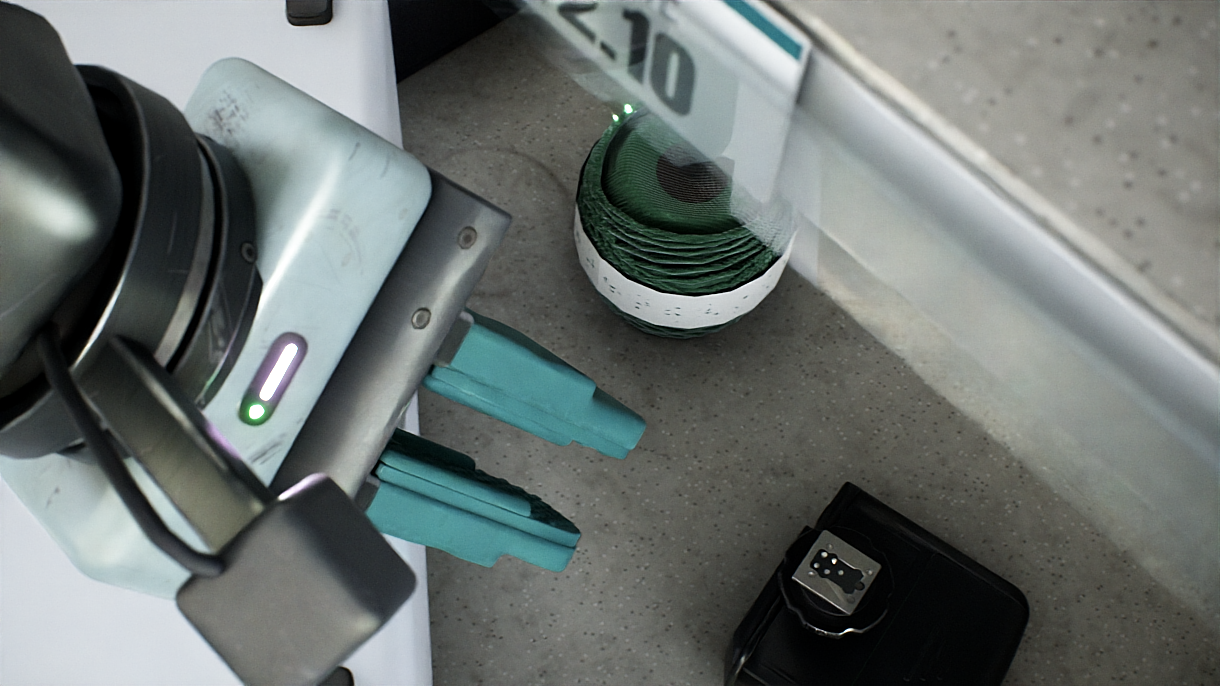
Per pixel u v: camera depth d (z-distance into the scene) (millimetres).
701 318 548
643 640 529
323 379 312
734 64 203
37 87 261
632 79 225
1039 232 184
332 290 304
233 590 236
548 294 585
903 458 560
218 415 299
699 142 222
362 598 234
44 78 265
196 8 455
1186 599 541
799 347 578
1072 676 528
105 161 260
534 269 589
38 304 259
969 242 195
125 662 372
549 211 600
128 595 379
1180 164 187
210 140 304
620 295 548
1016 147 187
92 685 370
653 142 539
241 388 300
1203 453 187
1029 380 204
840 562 490
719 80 208
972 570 507
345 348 313
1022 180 185
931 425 566
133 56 447
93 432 244
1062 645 533
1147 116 189
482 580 536
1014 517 552
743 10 194
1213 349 177
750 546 544
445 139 613
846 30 194
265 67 447
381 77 451
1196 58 193
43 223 251
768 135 208
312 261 299
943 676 491
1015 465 561
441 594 534
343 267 304
